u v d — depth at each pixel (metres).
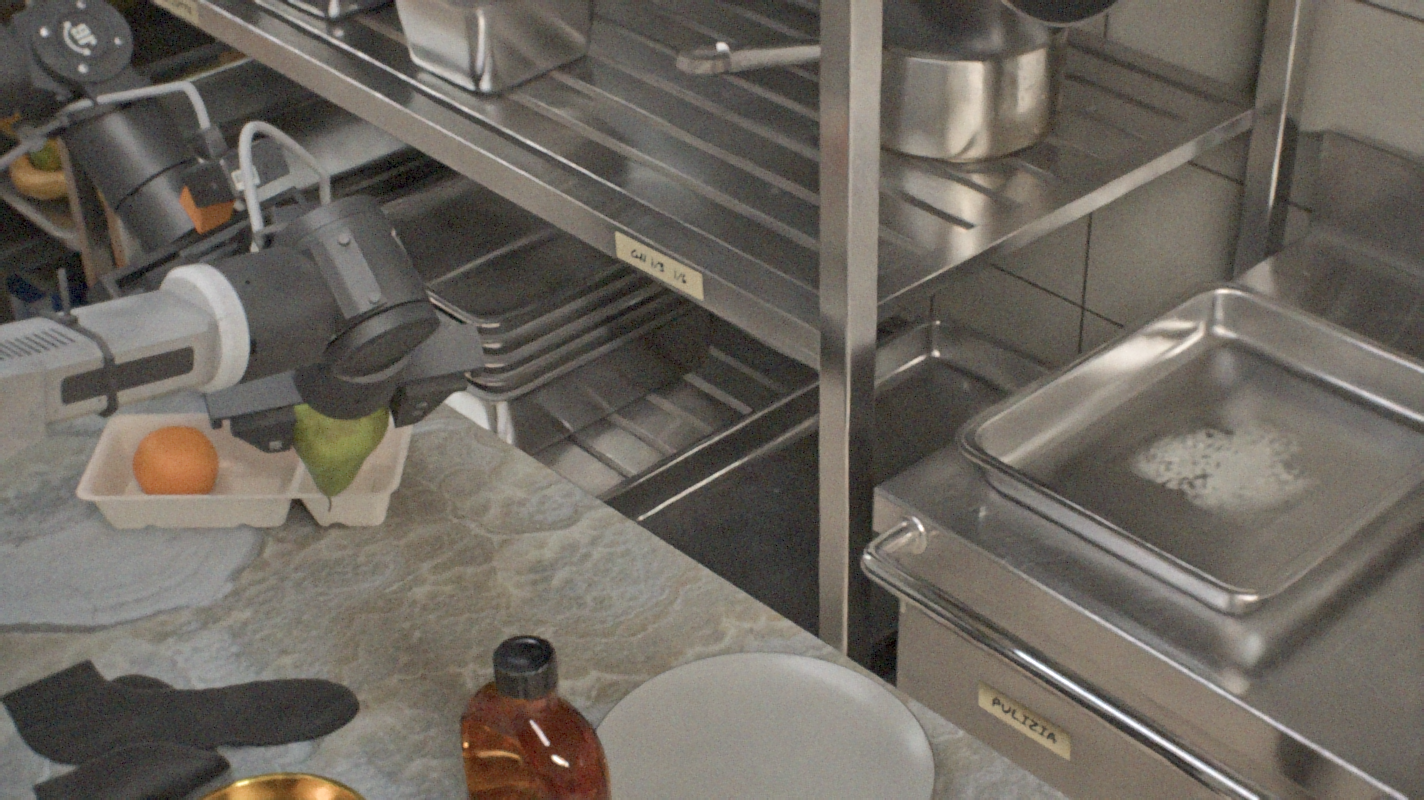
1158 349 1.622
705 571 1.450
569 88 1.837
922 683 1.583
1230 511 1.472
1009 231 1.609
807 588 1.887
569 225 1.684
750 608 1.415
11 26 1.221
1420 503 1.476
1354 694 1.313
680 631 1.397
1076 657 1.434
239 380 0.962
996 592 1.447
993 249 1.597
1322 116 1.779
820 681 1.323
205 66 2.915
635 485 1.960
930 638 1.552
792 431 2.084
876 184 1.420
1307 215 1.832
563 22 1.833
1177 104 1.785
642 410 2.133
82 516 1.518
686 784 1.266
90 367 0.897
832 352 1.487
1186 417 1.570
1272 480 1.500
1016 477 1.444
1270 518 1.464
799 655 1.333
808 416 2.098
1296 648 1.351
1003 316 2.177
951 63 1.646
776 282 1.552
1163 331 1.619
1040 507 1.458
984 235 1.605
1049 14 1.346
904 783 1.250
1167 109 1.777
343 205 1.009
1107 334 2.074
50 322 0.911
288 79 2.433
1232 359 1.634
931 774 1.243
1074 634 1.403
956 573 1.473
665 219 1.648
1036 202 1.647
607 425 2.112
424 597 1.433
